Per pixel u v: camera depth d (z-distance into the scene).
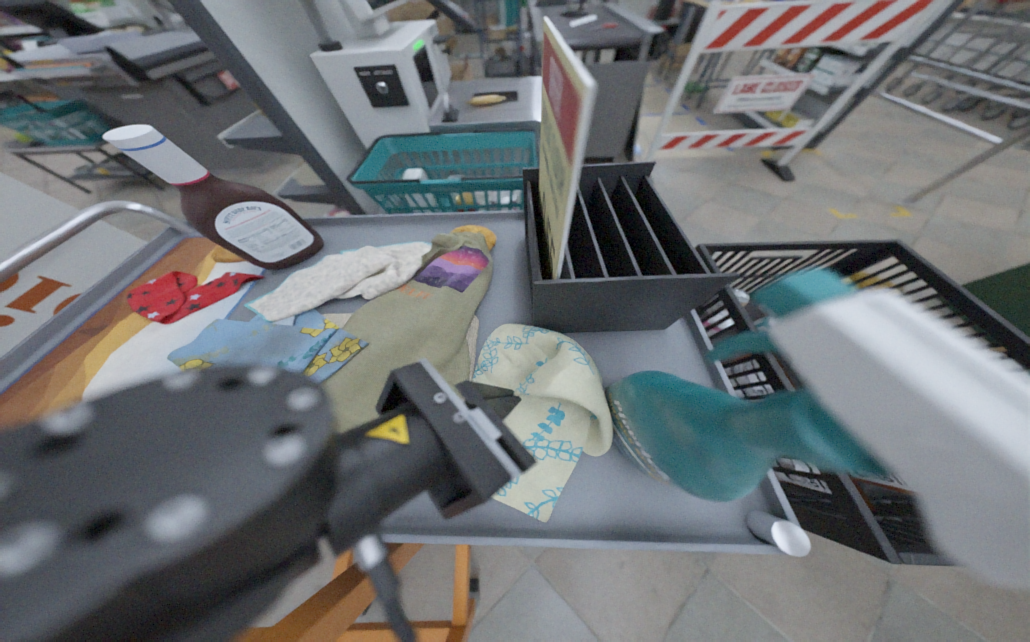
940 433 0.063
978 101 2.385
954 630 0.682
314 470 0.075
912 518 0.405
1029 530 0.056
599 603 0.739
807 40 1.338
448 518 0.161
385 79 0.684
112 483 0.056
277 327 0.372
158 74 1.682
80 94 1.914
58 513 0.051
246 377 0.086
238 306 0.413
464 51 5.017
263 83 0.610
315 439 0.074
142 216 2.059
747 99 1.586
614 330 0.350
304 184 0.945
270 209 0.385
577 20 1.727
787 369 0.680
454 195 0.869
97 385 0.342
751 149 2.238
